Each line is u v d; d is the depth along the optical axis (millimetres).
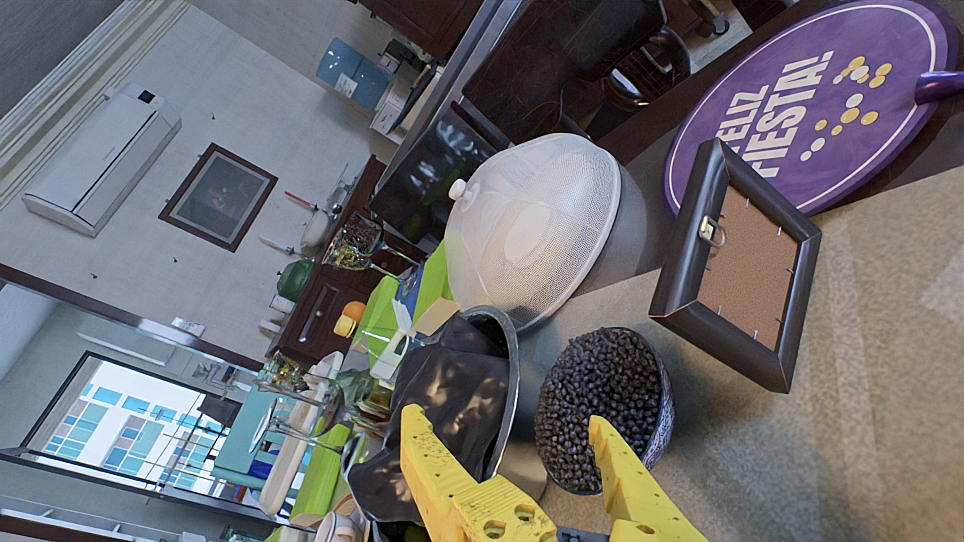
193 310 2545
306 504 894
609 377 325
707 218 264
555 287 539
